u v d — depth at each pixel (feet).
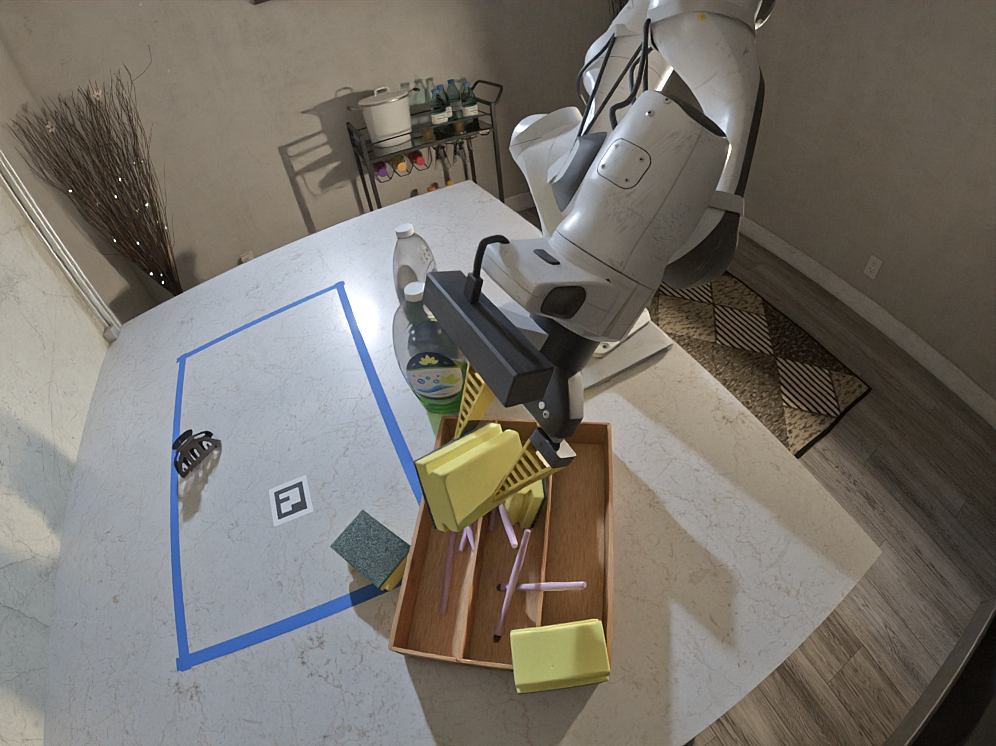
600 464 2.038
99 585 1.709
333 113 6.075
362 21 5.244
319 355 2.800
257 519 1.997
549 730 1.290
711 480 1.928
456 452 1.260
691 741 2.753
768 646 1.368
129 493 2.133
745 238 7.773
